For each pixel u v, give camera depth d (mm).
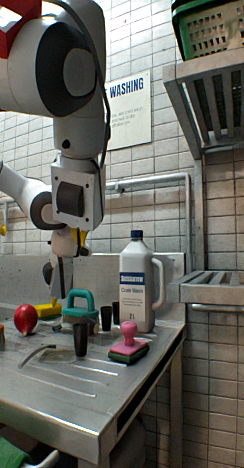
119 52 1060
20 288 1204
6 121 1337
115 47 1069
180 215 922
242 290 447
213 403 844
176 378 843
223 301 460
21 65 266
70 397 429
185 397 884
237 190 845
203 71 492
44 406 390
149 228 969
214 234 870
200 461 849
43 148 1211
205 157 894
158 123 973
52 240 750
